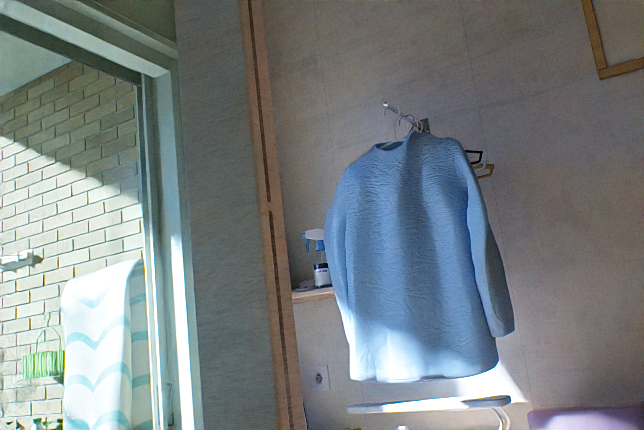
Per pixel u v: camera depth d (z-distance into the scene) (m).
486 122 1.834
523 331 1.703
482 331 1.462
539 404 1.657
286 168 2.199
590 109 1.685
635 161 1.610
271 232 0.604
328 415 1.985
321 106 2.154
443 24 1.949
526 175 1.753
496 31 1.854
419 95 1.961
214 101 0.600
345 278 1.679
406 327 1.526
